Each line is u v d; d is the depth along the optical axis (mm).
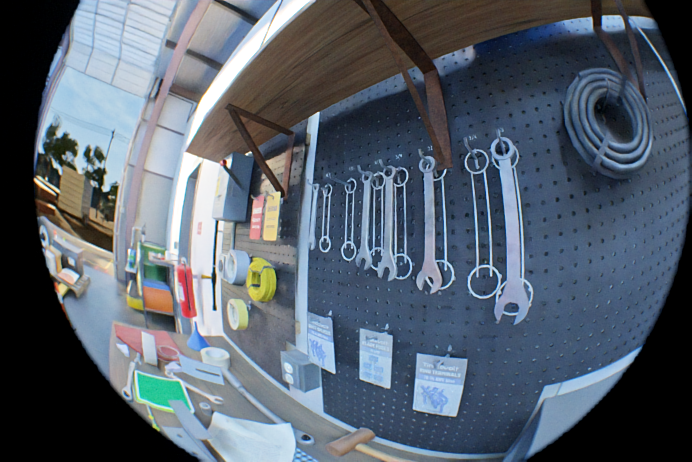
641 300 87
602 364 90
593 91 205
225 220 856
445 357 269
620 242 169
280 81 514
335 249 519
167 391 220
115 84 2745
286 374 450
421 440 226
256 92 548
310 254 567
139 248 2288
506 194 289
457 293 329
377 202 480
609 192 204
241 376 519
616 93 175
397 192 457
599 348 119
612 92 180
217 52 3866
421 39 393
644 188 148
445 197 391
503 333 257
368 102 575
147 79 3365
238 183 845
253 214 744
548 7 246
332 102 603
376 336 355
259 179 853
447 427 219
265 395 442
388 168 431
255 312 677
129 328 420
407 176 451
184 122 4468
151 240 3339
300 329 552
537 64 322
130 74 2959
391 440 259
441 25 355
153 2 1860
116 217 2663
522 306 222
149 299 1640
